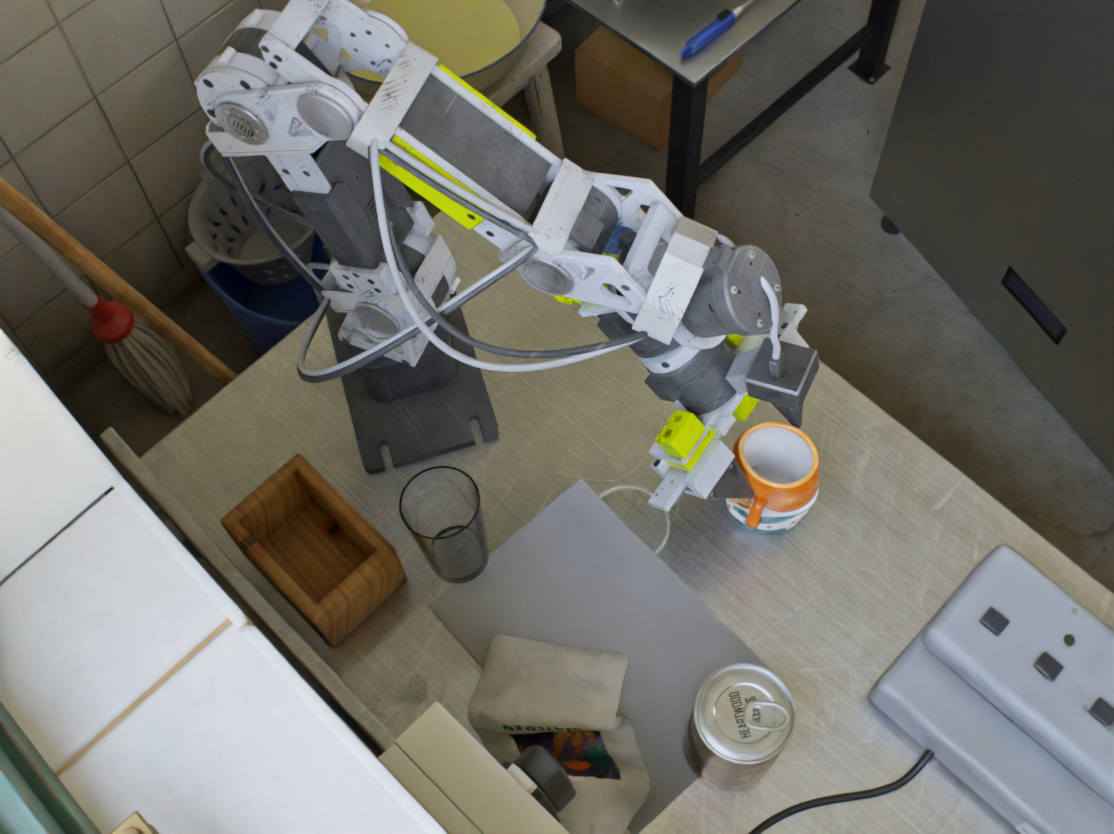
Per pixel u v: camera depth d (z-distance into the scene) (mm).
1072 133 1567
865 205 2201
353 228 901
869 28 2214
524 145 824
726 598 1031
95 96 1713
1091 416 1837
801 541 1053
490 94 1746
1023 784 899
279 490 1019
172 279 2110
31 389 459
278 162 861
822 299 2109
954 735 920
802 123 2295
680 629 1016
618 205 847
